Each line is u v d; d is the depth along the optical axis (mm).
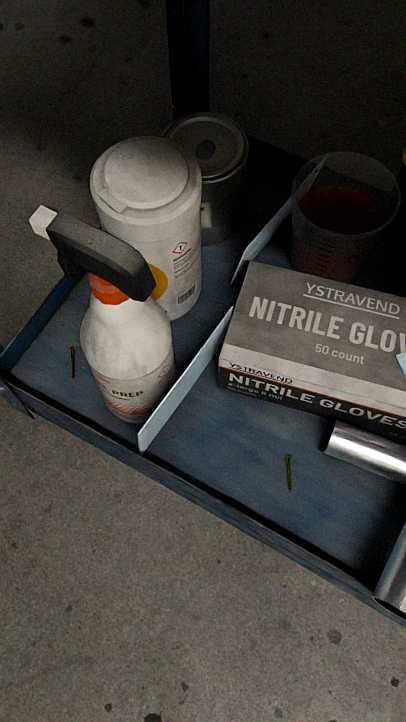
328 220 794
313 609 799
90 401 711
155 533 841
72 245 451
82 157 1130
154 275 652
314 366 634
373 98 1183
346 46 1243
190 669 772
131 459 673
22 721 753
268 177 851
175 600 805
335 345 644
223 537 838
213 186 701
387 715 752
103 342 538
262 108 1177
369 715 752
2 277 1020
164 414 648
